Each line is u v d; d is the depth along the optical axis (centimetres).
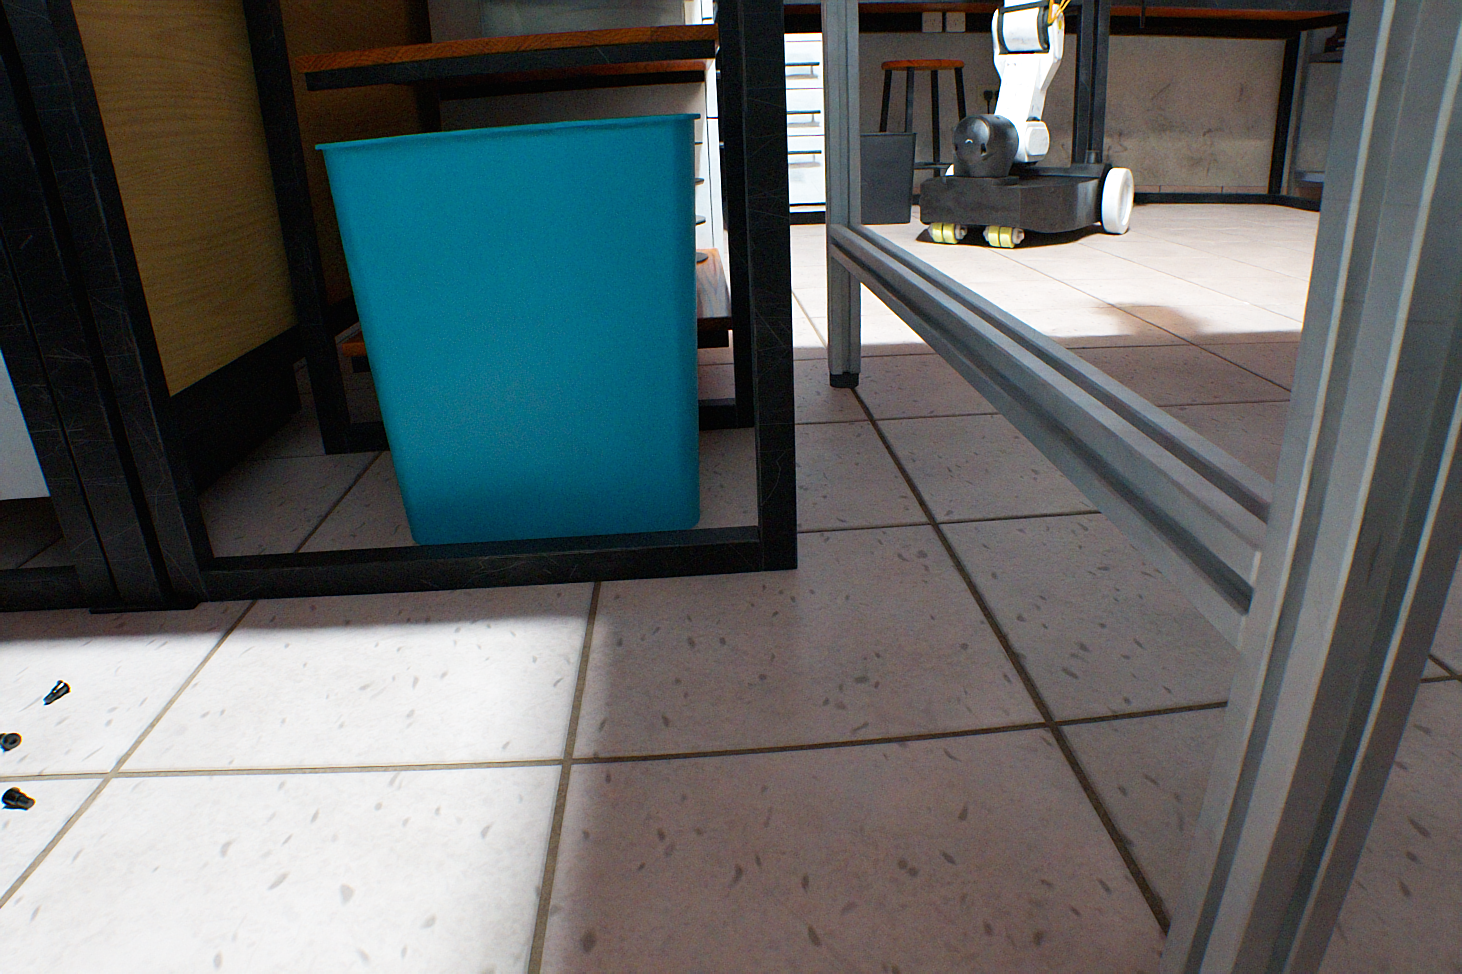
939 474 93.0
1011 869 44.0
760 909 42.6
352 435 106.4
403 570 73.1
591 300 73.0
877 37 337.3
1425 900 39.7
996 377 55.8
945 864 44.6
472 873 45.2
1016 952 39.2
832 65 106.5
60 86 57.2
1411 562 24.0
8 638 68.5
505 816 49.2
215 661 64.7
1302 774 26.6
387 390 75.2
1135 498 38.1
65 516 69.5
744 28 59.0
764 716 57.0
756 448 72.0
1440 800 45.6
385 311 72.2
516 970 39.5
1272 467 91.1
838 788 50.5
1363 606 24.2
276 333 97.1
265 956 40.1
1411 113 19.9
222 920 42.1
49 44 56.1
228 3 86.2
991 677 59.6
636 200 69.9
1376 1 20.7
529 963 40.1
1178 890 41.7
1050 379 46.4
